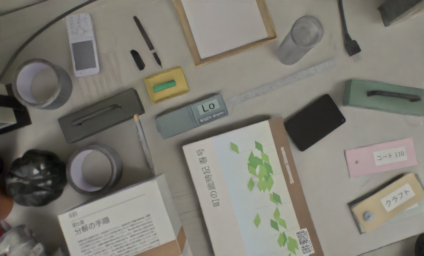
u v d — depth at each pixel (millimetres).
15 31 763
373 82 723
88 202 688
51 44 762
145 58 761
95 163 753
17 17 764
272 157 732
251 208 732
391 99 722
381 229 750
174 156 754
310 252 717
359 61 763
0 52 761
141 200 647
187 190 752
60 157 753
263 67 761
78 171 736
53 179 681
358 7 767
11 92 754
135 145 755
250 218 731
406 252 1589
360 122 758
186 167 753
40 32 757
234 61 762
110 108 683
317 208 751
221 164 729
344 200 752
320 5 767
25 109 753
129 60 761
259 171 733
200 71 761
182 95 759
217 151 725
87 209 640
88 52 750
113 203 643
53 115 756
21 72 709
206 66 761
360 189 753
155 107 758
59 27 763
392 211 733
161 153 754
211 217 732
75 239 636
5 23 763
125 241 641
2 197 705
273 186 734
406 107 721
